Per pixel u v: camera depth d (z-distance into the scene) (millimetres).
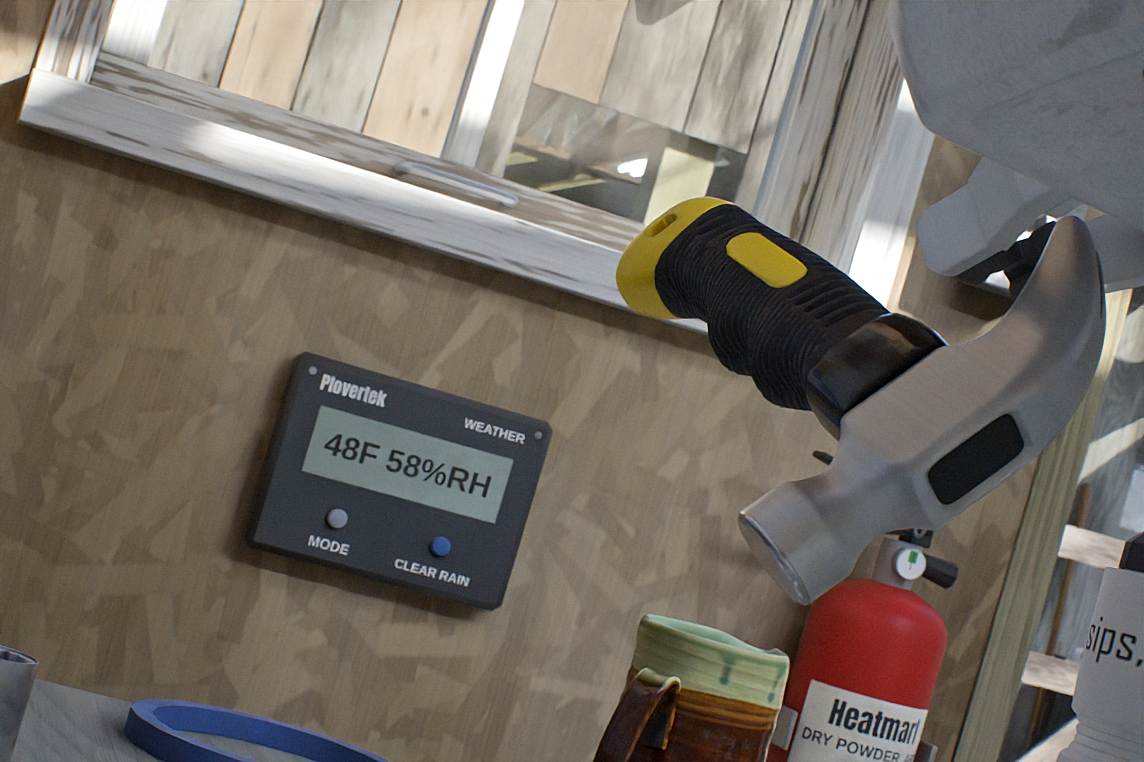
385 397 1571
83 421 1540
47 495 1535
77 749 895
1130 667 613
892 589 1619
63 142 1530
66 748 890
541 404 1633
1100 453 8850
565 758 1648
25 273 1526
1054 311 486
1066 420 481
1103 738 619
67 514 1539
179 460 1560
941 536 1728
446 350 1611
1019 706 8789
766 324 527
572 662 1647
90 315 1539
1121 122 442
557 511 1639
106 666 1550
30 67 1521
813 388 505
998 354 482
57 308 1533
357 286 1591
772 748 1627
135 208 1545
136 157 1520
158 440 1555
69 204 1532
